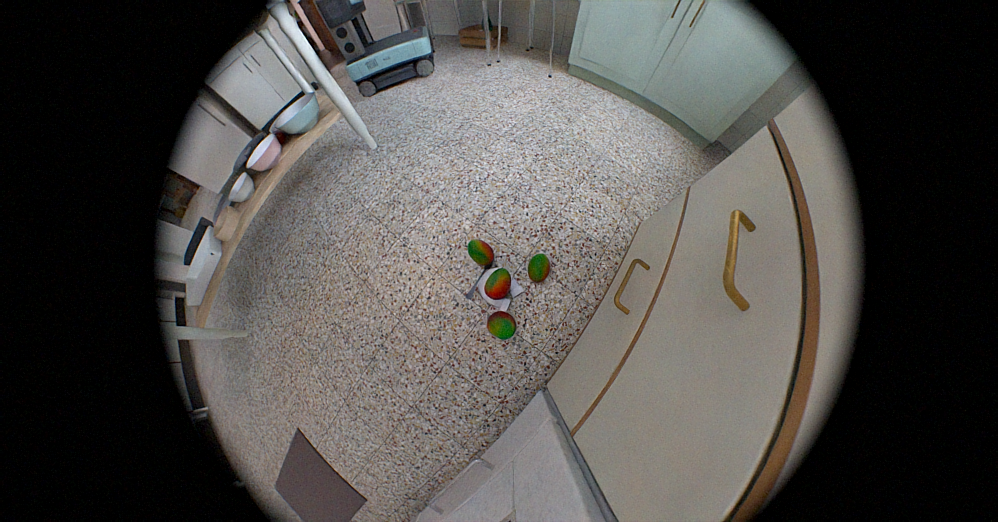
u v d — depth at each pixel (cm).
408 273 56.6
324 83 35.7
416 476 38.6
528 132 72.5
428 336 51.7
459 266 57.2
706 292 15.4
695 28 30.8
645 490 7.3
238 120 62.2
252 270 56.4
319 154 74.5
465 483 26.3
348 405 44.3
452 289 55.4
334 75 112.3
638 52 55.4
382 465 38.9
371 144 69.1
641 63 59.3
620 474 10.1
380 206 63.3
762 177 11.8
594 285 55.6
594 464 13.1
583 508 8.4
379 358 49.4
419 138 72.6
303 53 23.8
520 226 60.6
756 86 30.6
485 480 22.9
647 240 38.5
